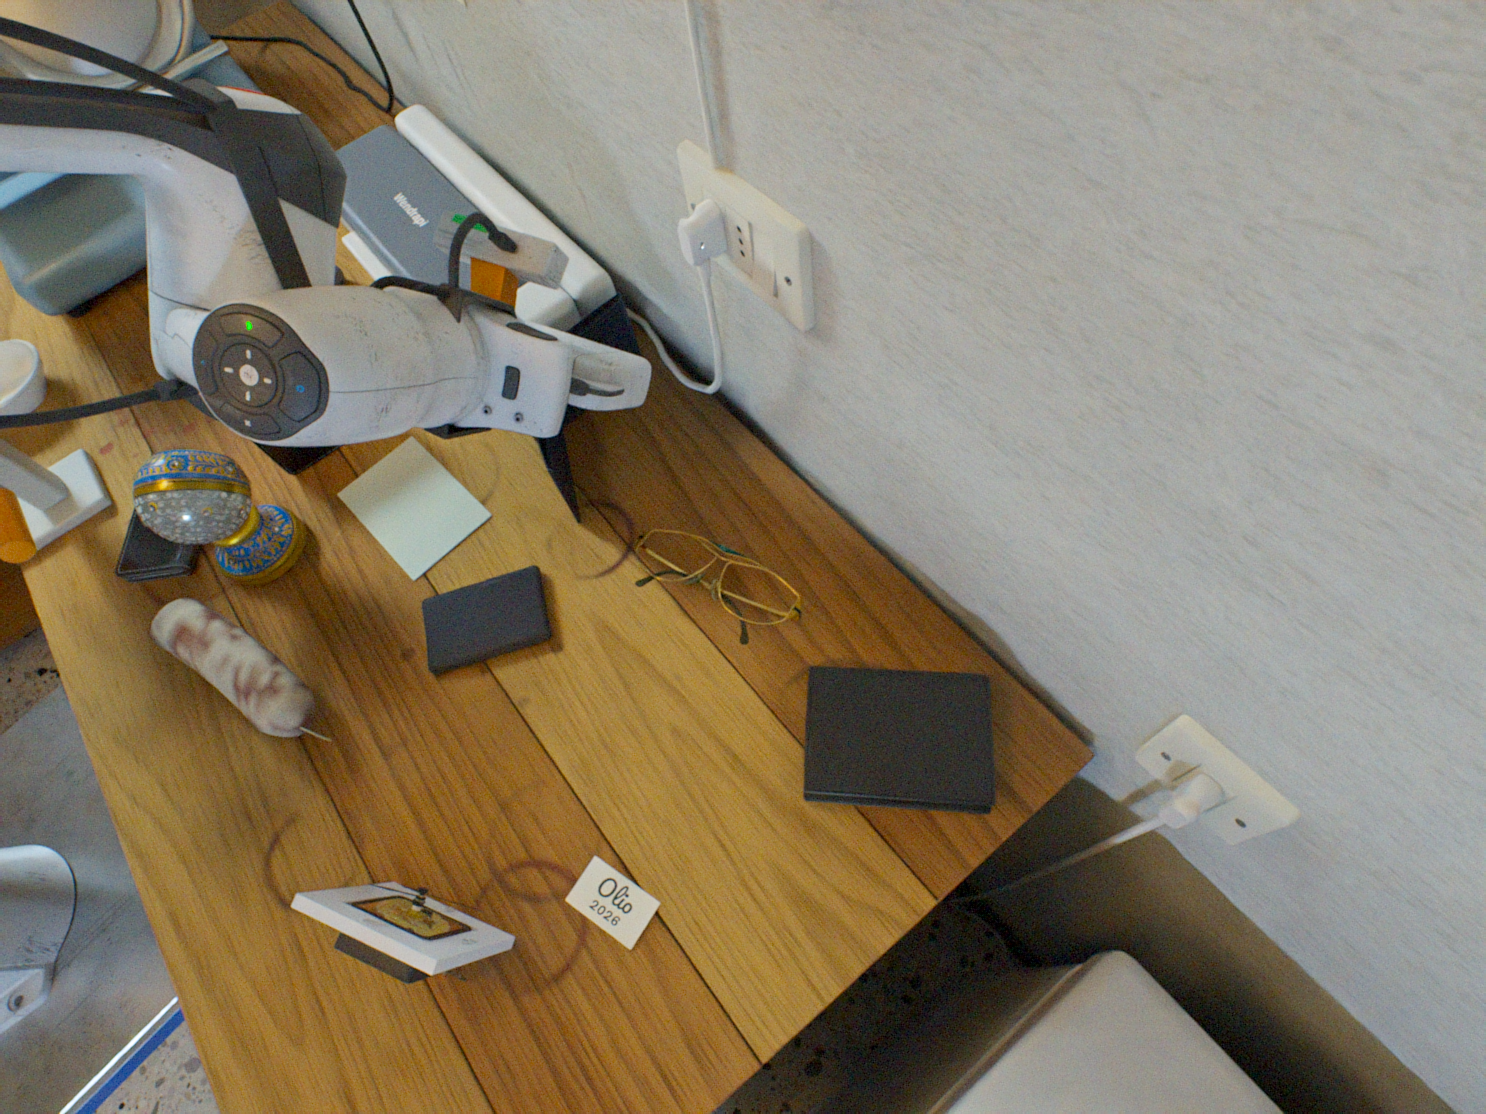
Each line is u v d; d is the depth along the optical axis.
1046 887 0.905
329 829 0.596
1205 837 0.523
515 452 0.735
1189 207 0.261
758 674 0.608
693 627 0.633
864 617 0.618
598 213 0.712
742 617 0.623
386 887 0.506
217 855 0.598
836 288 0.467
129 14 0.903
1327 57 0.205
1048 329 0.348
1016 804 0.542
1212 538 0.346
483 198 0.787
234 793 0.619
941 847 0.536
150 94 0.390
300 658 0.666
